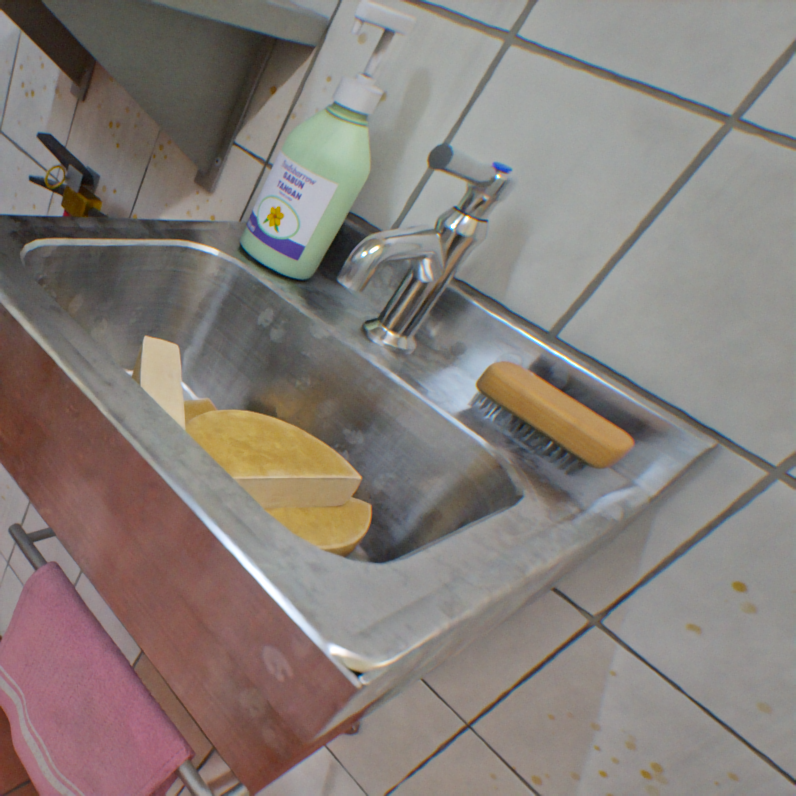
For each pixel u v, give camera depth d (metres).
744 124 0.439
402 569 0.347
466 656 0.623
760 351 0.449
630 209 0.485
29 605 0.754
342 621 0.306
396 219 0.604
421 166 0.582
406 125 0.586
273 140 0.681
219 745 0.355
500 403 0.495
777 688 0.472
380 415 0.532
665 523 0.500
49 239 0.524
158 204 0.808
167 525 0.353
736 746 0.494
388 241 0.462
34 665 0.777
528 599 0.491
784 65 0.423
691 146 0.458
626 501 0.471
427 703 0.659
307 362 0.572
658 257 0.478
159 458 0.354
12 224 0.522
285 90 0.663
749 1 0.429
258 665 0.322
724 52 0.440
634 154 0.479
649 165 0.474
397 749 0.692
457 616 0.331
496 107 0.535
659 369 0.488
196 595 0.345
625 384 0.503
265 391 0.603
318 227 0.582
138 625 0.388
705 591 0.490
